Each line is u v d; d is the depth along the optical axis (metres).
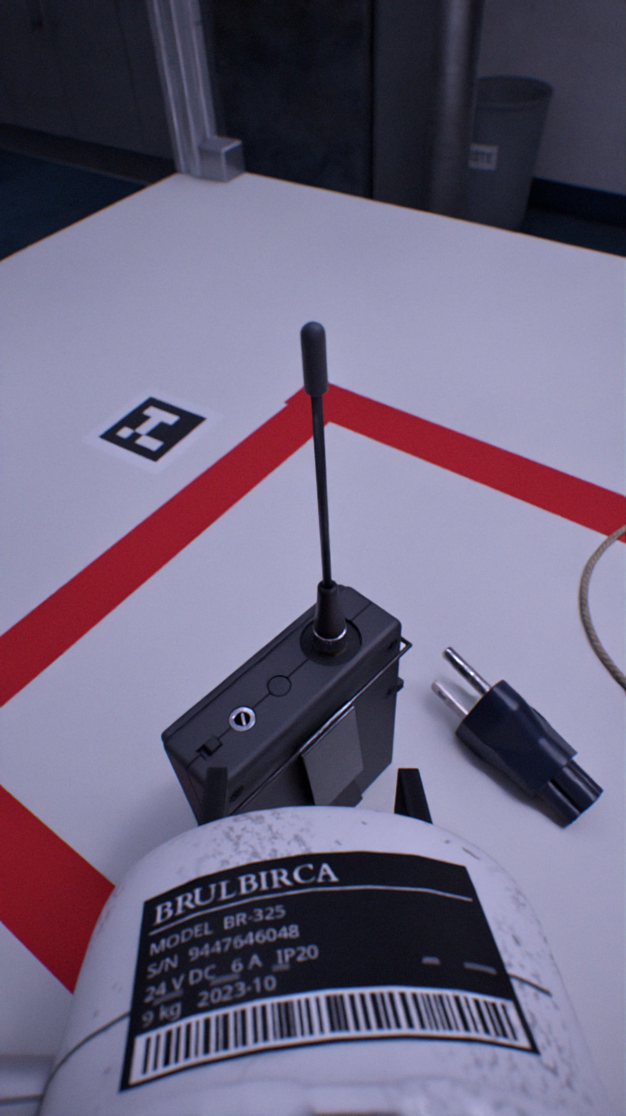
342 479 0.341
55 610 0.297
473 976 0.087
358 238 0.517
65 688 0.271
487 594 0.288
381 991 0.082
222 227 0.545
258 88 2.099
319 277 0.480
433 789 0.235
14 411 0.397
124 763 0.248
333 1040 0.076
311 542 0.314
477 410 0.370
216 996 0.083
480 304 0.443
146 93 2.428
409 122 2.097
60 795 0.242
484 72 2.259
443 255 0.490
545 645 0.270
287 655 0.175
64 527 0.331
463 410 0.371
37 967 0.206
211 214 0.563
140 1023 0.083
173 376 0.410
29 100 2.822
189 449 0.364
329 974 0.084
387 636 0.177
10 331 0.459
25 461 0.366
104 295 0.483
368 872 0.099
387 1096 0.060
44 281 0.504
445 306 0.444
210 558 0.312
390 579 0.297
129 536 0.324
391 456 0.350
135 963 0.092
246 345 0.428
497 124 2.025
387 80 1.929
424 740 0.247
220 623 0.287
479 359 0.402
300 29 1.903
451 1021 0.080
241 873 0.100
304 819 0.110
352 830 0.107
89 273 0.507
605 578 0.290
